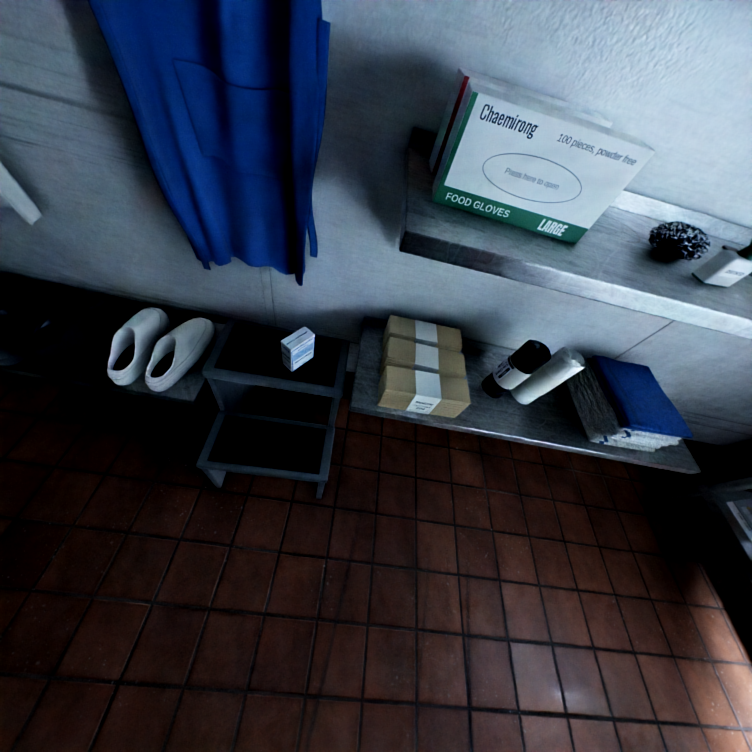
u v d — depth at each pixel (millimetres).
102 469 928
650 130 478
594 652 915
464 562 987
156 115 480
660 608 1031
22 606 724
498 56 429
